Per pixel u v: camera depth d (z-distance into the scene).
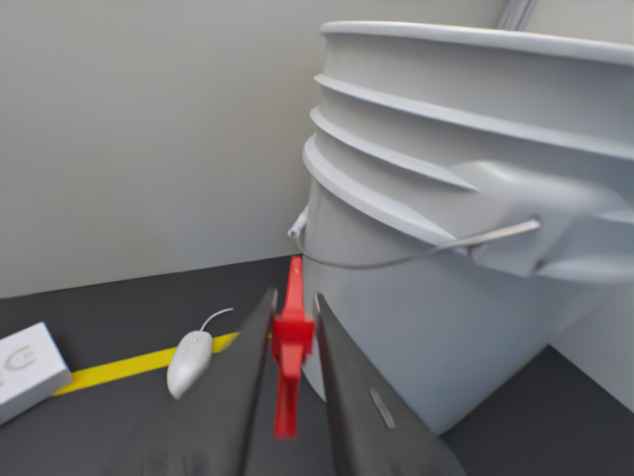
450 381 0.235
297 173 0.471
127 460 0.054
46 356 0.311
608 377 0.405
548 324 0.192
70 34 0.280
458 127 0.136
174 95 0.342
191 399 0.071
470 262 0.166
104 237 0.406
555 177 0.128
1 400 0.271
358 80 0.168
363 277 0.216
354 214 0.201
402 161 0.156
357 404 0.075
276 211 0.498
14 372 0.293
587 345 0.423
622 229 0.142
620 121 0.113
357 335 0.248
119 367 0.341
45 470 0.257
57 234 0.379
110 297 0.425
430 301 0.192
